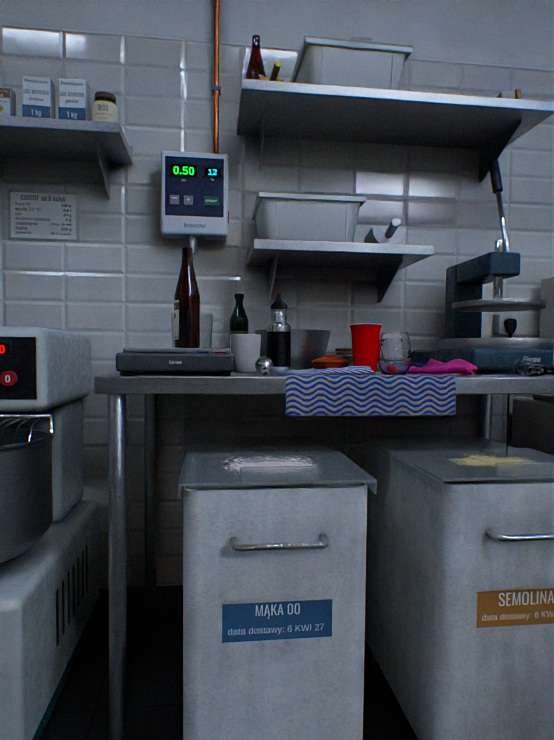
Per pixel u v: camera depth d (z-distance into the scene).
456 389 1.199
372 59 1.557
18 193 1.718
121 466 1.139
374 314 1.890
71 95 1.546
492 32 1.893
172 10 1.754
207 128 1.787
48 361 1.268
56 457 1.480
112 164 1.754
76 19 1.719
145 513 1.768
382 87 1.576
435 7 1.863
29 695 1.088
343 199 1.563
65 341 1.414
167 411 1.816
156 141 1.768
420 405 1.178
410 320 1.907
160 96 1.763
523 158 1.930
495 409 1.964
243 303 1.830
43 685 1.179
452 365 1.318
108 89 1.741
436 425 1.939
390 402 1.169
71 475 1.590
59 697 1.387
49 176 1.732
